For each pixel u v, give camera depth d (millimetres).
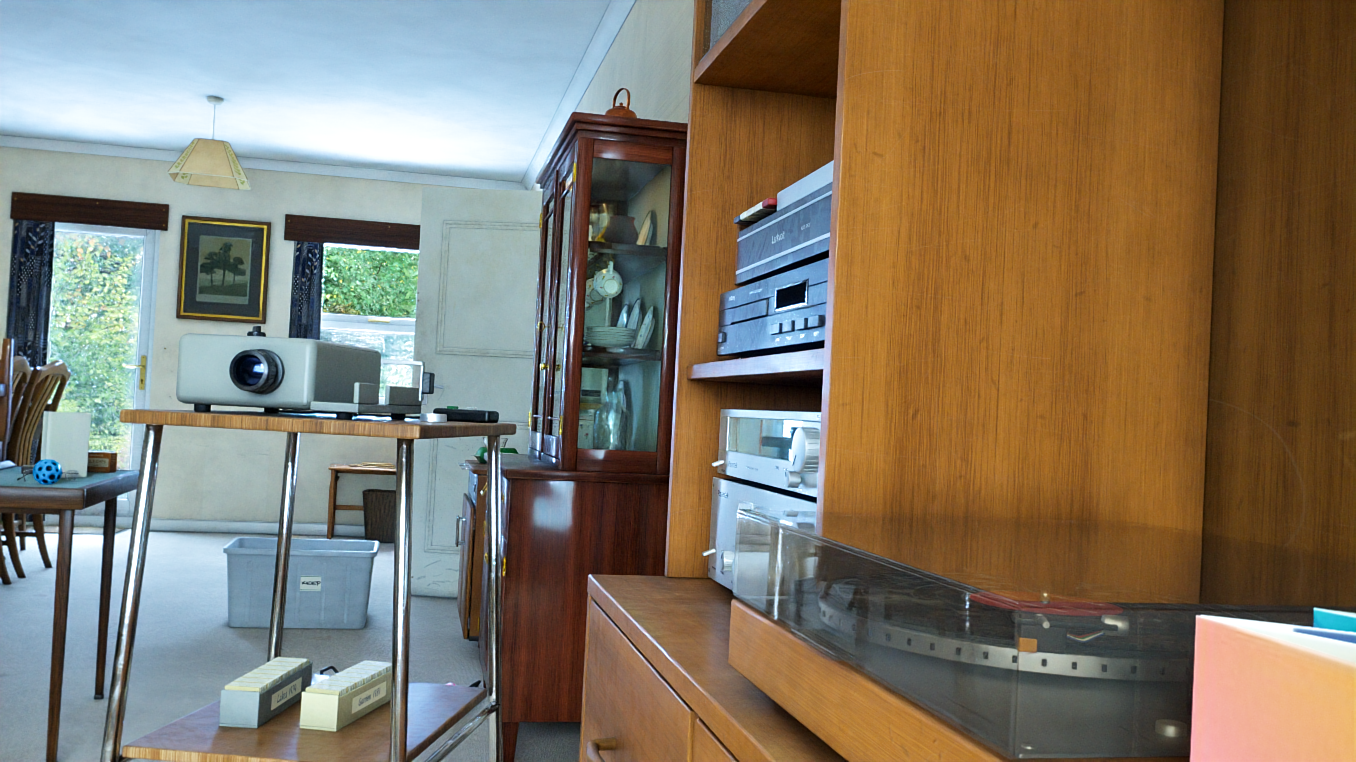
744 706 877
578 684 3134
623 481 3155
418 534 5795
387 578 6312
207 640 4525
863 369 982
